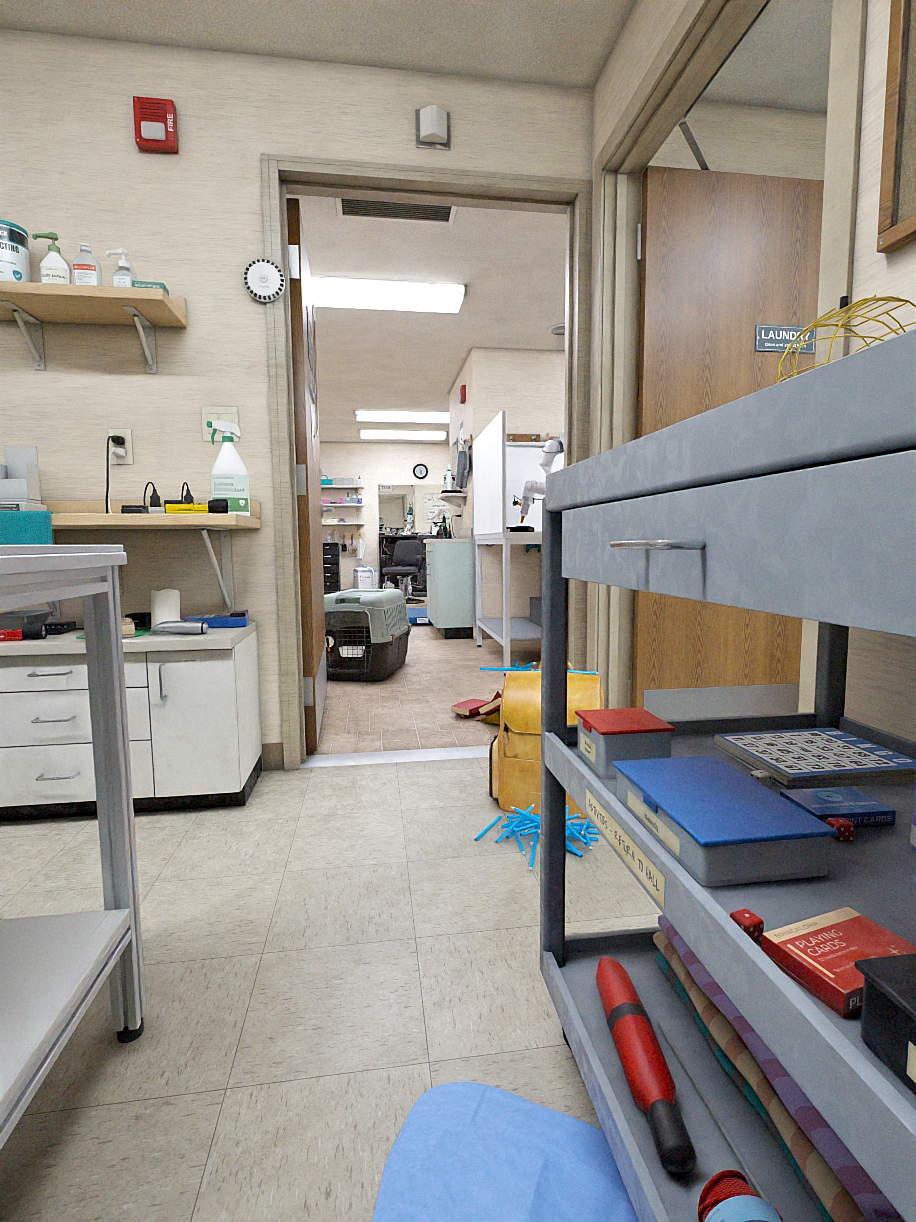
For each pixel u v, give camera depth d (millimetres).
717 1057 768
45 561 726
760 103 2194
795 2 1784
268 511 2102
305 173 2013
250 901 1383
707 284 2063
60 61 1882
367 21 1837
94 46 1891
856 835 640
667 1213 598
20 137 1886
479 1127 832
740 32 1486
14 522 1623
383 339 4692
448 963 1174
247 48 1933
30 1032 724
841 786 765
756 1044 695
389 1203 745
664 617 2159
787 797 700
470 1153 794
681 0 1522
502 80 2075
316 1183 771
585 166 2143
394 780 2084
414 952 1206
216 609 2109
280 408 2063
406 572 8153
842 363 323
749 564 403
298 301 2184
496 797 1885
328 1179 776
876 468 300
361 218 2932
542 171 2123
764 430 388
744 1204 540
